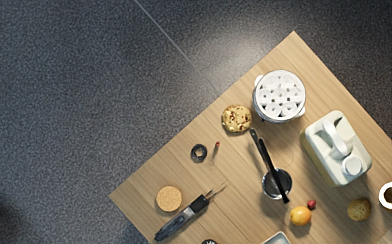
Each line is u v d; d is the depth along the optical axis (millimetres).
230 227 3662
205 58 4566
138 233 4515
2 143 4536
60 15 4575
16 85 4553
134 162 4535
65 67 4560
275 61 3701
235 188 3672
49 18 4573
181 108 4551
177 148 3679
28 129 4541
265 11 4581
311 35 4575
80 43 4567
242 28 4575
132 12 4577
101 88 4555
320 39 4574
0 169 4529
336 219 3666
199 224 3662
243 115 3649
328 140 3472
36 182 4526
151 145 4540
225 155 3678
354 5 4585
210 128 3684
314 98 3693
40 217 4517
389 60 4570
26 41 4566
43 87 4553
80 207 4520
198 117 3687
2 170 4529
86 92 4553
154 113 4549
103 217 4518
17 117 4544
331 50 4572
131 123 4546
